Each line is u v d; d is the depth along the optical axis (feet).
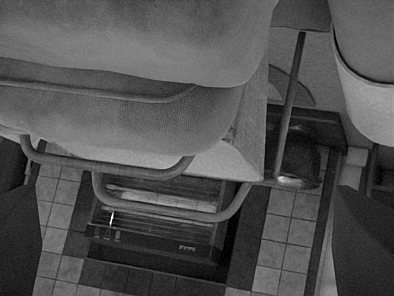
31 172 12.663
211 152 4.767
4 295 0.337
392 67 3.551
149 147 2.488
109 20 2.135
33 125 2.558
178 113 2.378
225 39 2.123
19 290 0.354
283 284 11.308
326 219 11.417
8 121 2.581
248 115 4.265
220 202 11.258
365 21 3.189
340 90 9.986
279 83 10.113
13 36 2.326
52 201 12.450
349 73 3.739
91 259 12.069
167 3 2.069
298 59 4.811
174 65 2.260
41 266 12.201
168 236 11.808
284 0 4.491
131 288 11.790
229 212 4.677
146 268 12.231
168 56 2.205
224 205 11.384
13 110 2.541
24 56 2.465
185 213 4.755
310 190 11.582
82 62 2.390
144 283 11.766
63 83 2.463
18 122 2.570
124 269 11.893
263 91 4.547
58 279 12.084
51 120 2.523
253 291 11.384
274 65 9.669
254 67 2.357
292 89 4.770
